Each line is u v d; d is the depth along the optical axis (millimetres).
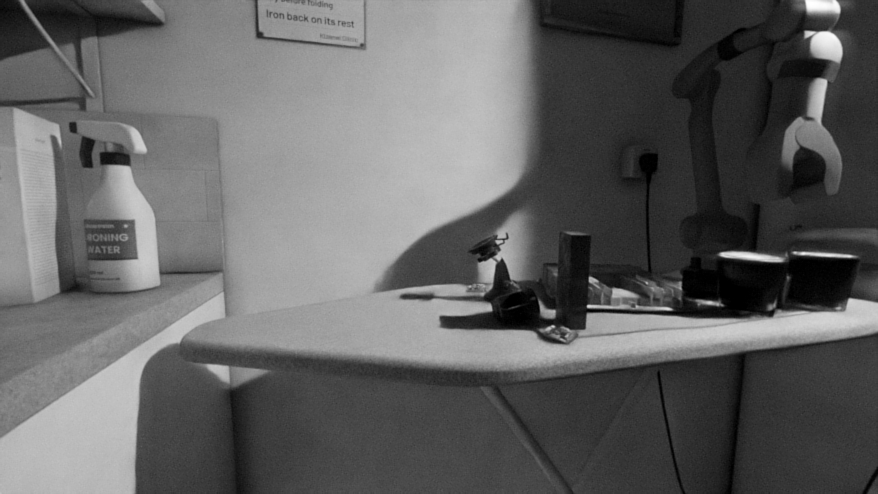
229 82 670
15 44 584
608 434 683
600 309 533
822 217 890
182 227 670
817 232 726
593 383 960
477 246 611
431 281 813
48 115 601
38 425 284
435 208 798
